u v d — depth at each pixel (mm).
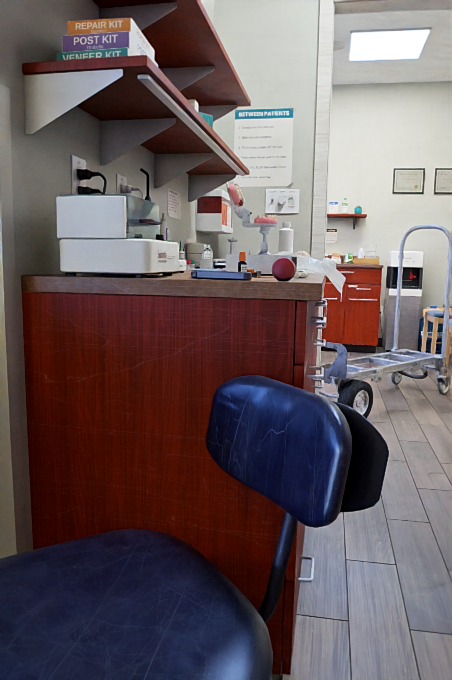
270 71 2484
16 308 1018
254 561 1025
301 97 2475
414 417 3207
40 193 1085
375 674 1183
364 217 5688
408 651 1255
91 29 1031
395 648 1266
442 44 4461
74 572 718
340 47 4583
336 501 612
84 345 1026
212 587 681
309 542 1755
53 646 570
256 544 1019
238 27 2482
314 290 929
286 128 2507
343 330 5429
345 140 5649
